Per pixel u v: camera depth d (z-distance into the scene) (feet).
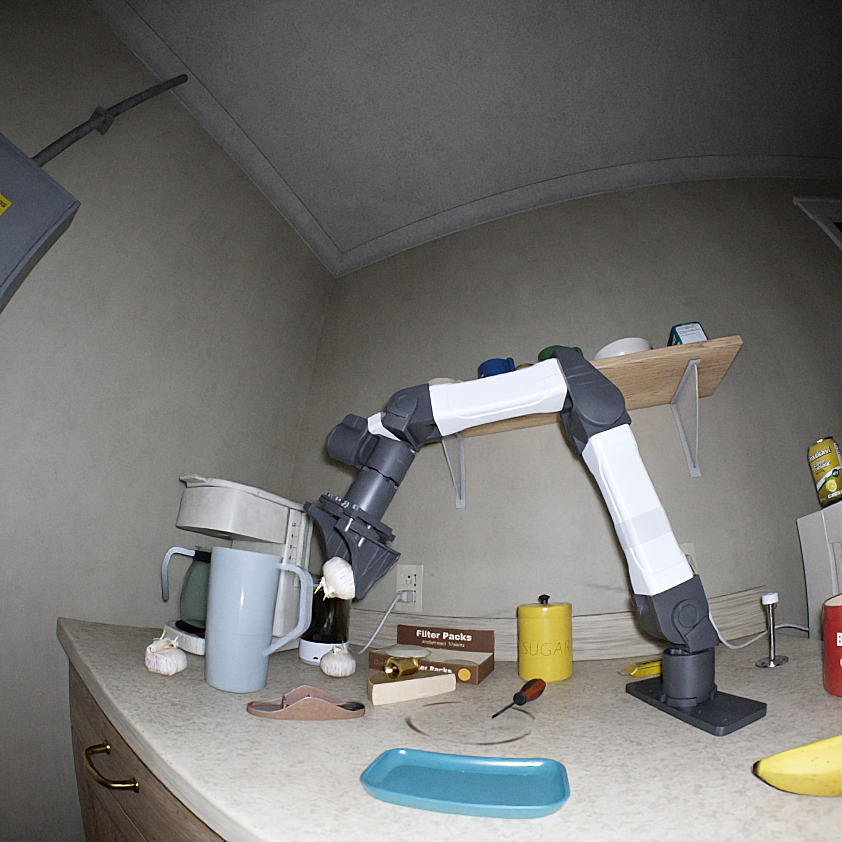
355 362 3.774
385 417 1.445
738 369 1.899
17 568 1.020
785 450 1.526
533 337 2.869
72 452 1.518
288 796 0.453
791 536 1.317
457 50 2.101
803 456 1.430
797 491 1.388
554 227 3.343
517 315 3.048
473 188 3.669
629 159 2.921
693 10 0.961
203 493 1.746
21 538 1.094
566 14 1.523
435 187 3.690
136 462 1.953
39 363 1.329
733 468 1.705
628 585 1.778
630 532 1.028
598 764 0.549
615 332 2.521
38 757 0.602
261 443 3.145
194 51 1.740
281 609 1.880
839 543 0.776
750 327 1.933
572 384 1.257
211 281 2.747
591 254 2.958
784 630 1.107
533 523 2.237
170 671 0.969
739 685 0.692
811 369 1.542
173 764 0.444
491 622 1.966
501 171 3.412
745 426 1.747
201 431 2.527
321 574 2.811
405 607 2.353
